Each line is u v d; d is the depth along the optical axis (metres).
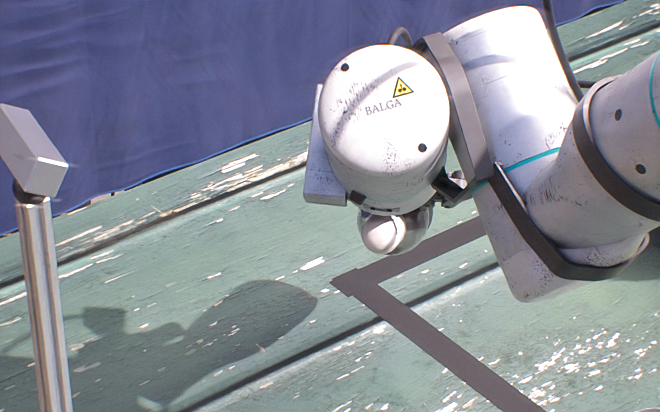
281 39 2.047
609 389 1.682
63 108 1.884
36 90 1.852
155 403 1.662
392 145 1.208
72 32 1.850
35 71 1.840
